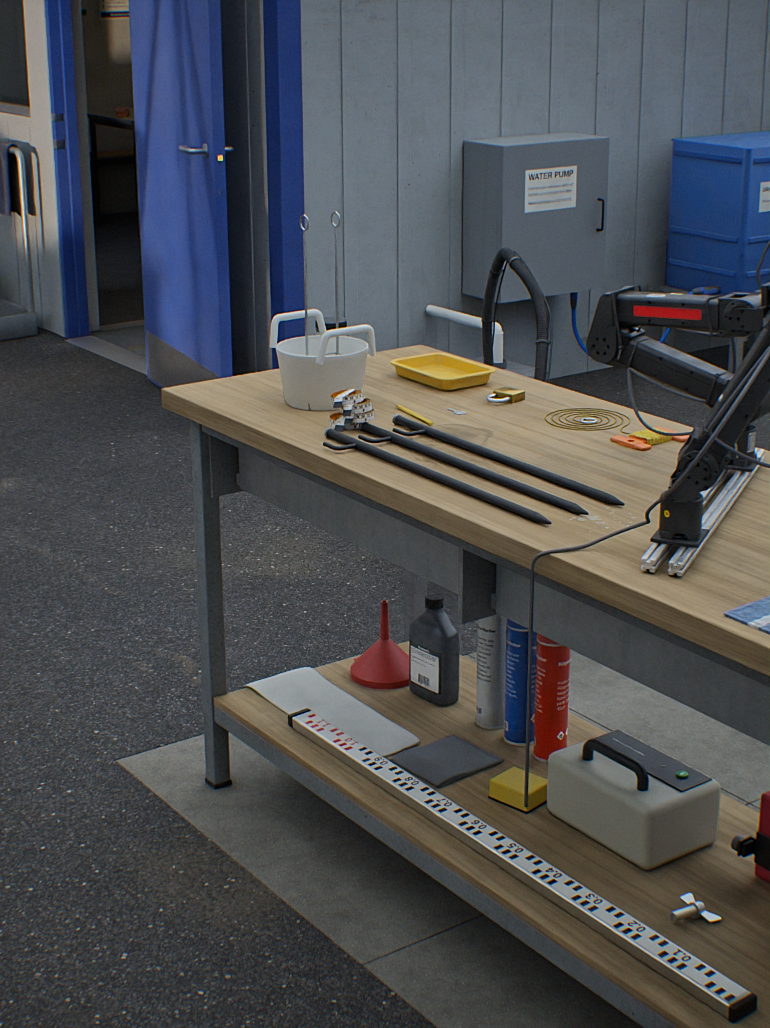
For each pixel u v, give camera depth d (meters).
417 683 3.448
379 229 6.211
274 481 3.204
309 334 6.151
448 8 6.126
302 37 5.797
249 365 6.339
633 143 6.847
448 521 2.562
